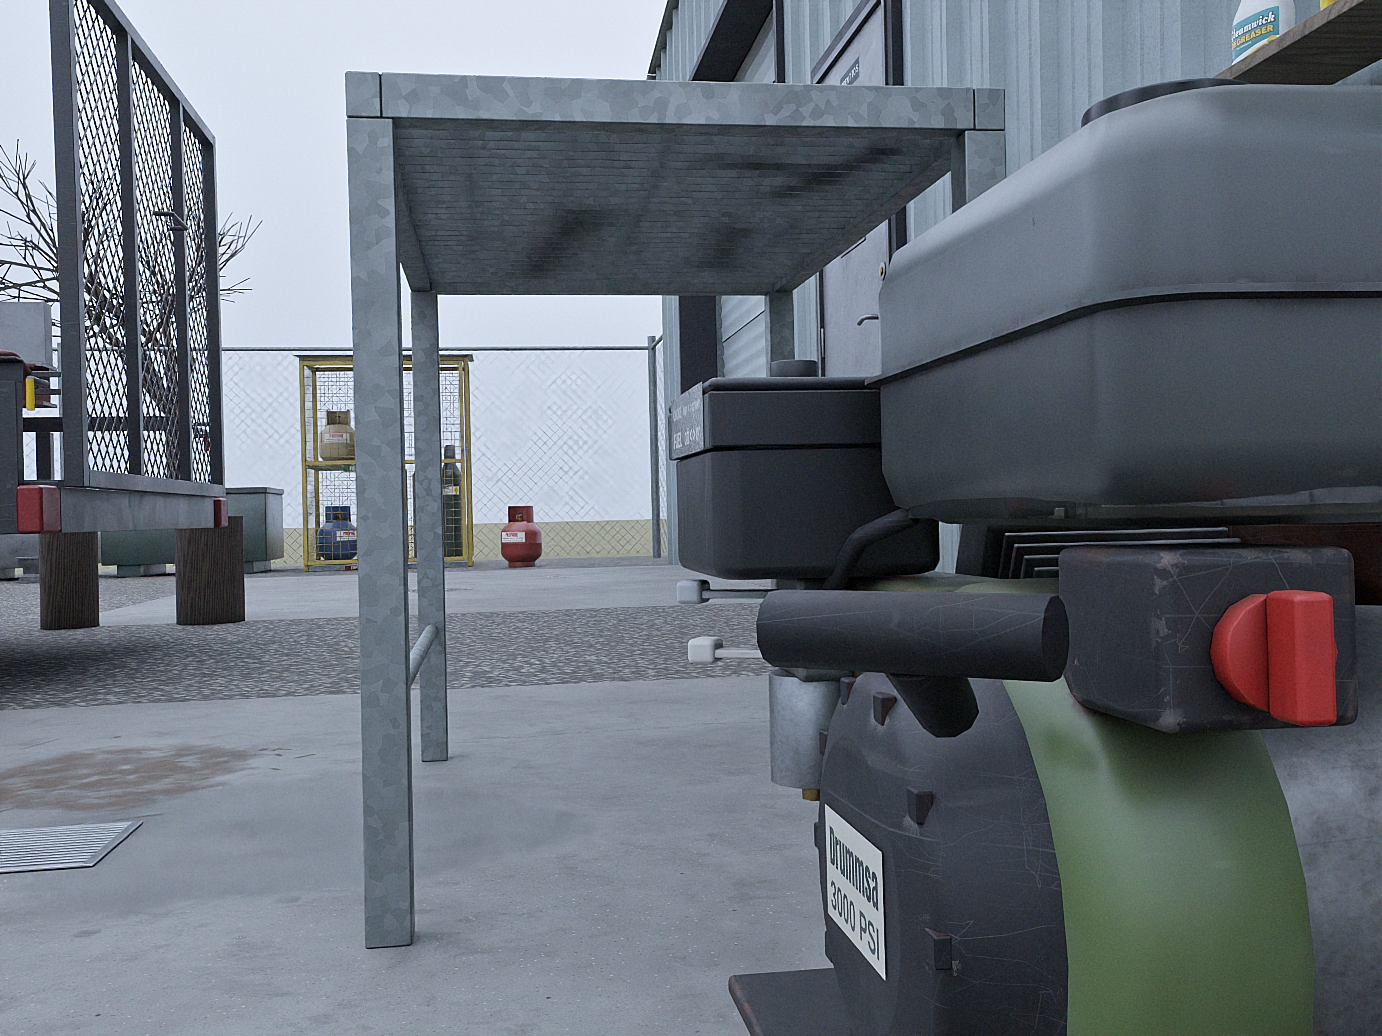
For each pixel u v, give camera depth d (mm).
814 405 559
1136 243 331
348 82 1124
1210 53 2381
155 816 1658
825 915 484
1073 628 380
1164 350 327
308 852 1454
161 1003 1012
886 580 569
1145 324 330
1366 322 330
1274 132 329
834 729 471
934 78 3817
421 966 1075
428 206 1490
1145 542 587
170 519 3756
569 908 1220
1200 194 325
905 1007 395
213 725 2391
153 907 1265
